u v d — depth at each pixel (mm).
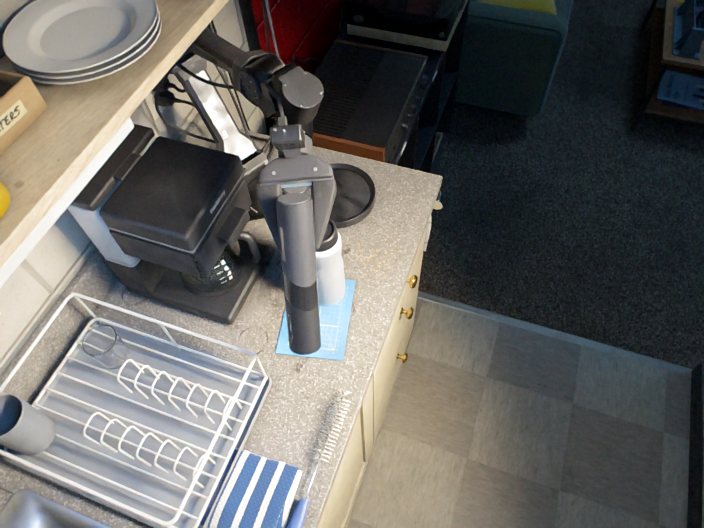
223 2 847
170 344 1012
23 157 650
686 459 1743
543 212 2335
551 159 2507
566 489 1709
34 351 964
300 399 973
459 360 1969
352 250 1152
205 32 885
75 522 868
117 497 887
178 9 817
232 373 1001
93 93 713
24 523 870
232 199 924
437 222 2328
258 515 860
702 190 2368
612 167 2464
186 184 874
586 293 2103
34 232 617
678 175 2422
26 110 671
